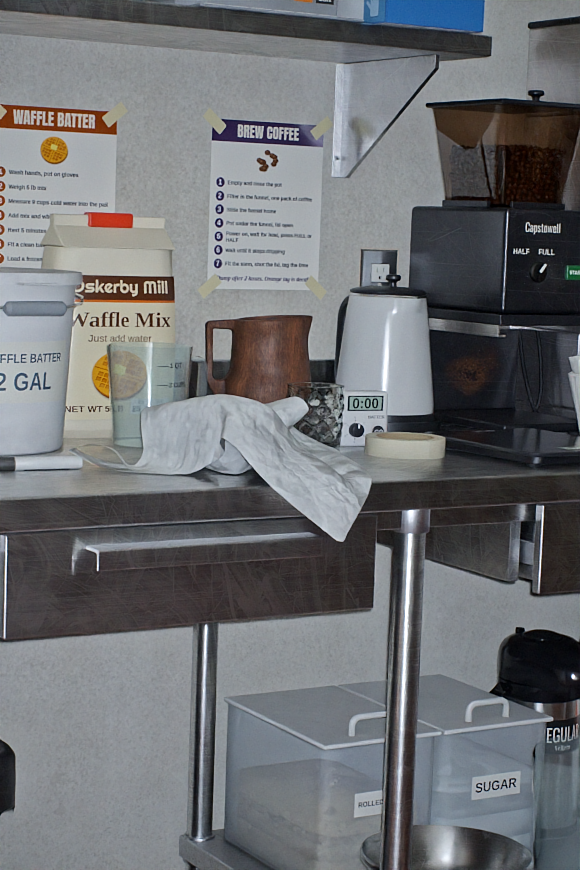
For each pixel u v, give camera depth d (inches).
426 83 111.78
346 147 118.97
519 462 102.81
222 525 89.66
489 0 124.10
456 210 116.74
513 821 114.48
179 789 119.11
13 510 83.67
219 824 120.89
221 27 101.44
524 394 125.44
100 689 115.49
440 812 112.44
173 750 118.57
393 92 114.27
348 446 107.20
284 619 121.59
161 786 118.43
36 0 96.01
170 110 113.40
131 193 112.73
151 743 117.71
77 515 85.27
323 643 123.32
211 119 114.49
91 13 97.59
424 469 98.37
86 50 110.24
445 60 114.35
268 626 121.05
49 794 114.56
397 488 93.91
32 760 113.73
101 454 99.75
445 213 117.70
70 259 105.36
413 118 122.18
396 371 112.68
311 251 119.11
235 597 90.48
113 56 111.14
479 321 113.81
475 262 115.13
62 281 97.73
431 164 123.28
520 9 125.44
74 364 105.81
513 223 112.67
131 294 106.88
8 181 108.42
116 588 87.21
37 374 97.75
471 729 111.66
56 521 84.78
